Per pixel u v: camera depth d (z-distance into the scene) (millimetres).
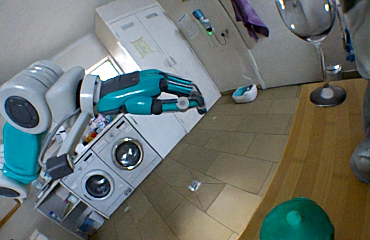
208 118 2262
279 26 1155
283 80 1590
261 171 994
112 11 1510
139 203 1542
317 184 109
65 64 1699
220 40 1813
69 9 1040
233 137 1536
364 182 65
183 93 129
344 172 94
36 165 126
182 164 1709
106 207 1595
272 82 1736
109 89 109
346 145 109
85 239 1370
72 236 1233
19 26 672
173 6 1792
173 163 1841
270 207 129
